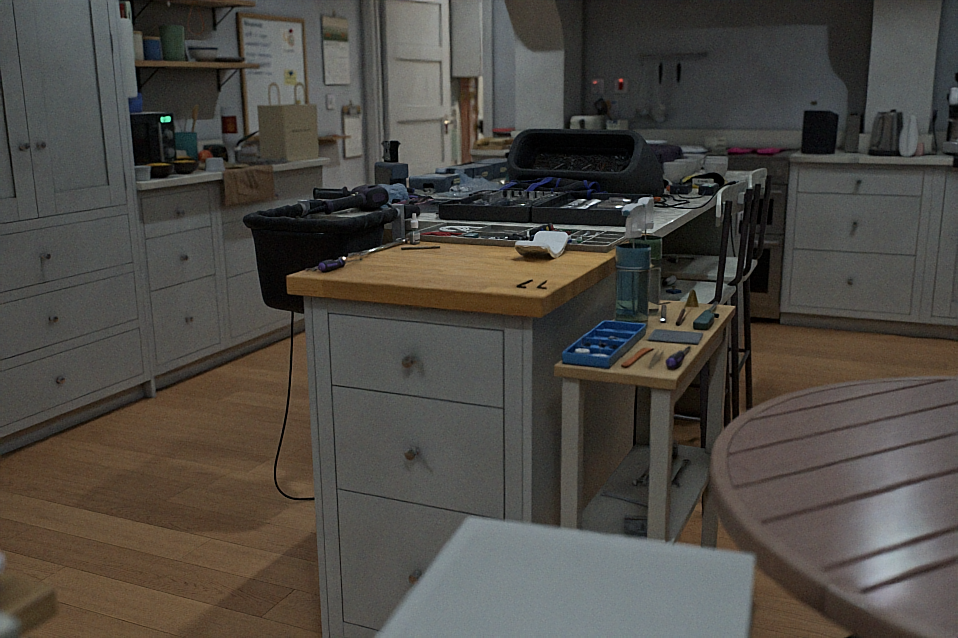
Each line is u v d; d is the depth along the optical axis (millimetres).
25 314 3440
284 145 4832
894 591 1041
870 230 4860
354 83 6425
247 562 2654
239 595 2482
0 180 3306
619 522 1935
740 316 4121
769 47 5425
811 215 4962
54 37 3459
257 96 5471
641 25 5692
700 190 3209
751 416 1589
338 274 1950
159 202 4035
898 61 4858
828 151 4949
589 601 994
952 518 1213
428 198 3049
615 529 1905
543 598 1000
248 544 2759
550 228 2419
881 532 1178
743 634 931
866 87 5264
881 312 4926
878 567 1093
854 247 4910
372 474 2003
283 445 3521
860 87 5276
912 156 4776
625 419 2472
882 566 1095
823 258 4985
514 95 6119
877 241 4858
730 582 1028
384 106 6662
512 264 2038
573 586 1024
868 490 1299
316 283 1918
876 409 1620
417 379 1905
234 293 4545
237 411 3897
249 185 4499
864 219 4860
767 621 2334
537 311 1730
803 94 5405
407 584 2030
